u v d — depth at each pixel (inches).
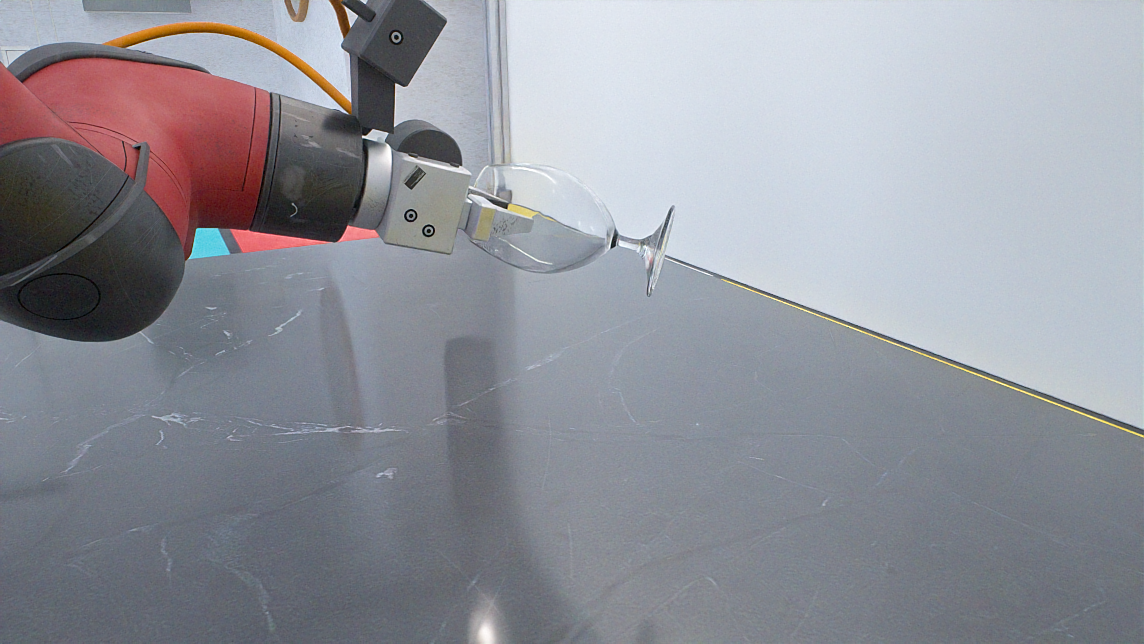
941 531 20.71
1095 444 25.25
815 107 36.99
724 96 42.64
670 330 36.06
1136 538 20.34
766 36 39.07
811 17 36.30
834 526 20.96
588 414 27.65
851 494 22.48
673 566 19.37
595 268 46.74
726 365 31.93
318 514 21.70
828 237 37.62
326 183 16.99
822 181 37.37
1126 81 25.16
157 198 12.78
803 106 37.65
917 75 31.87
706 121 44.36
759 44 39.60
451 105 78.01
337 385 30.27
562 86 58.80
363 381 30.63
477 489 22.90
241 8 111.30
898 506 21.87
